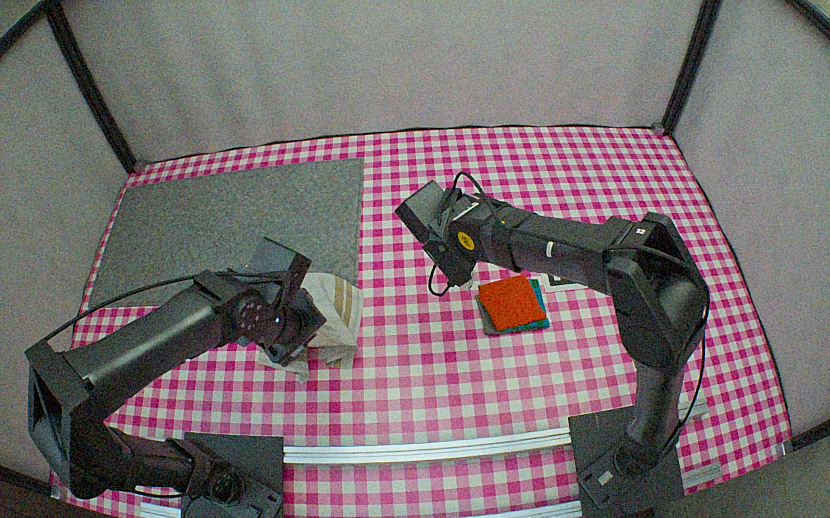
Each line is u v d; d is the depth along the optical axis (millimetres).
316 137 1182
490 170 1046
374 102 1052
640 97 1061
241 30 845
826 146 550
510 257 490
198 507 599
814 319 626
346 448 675
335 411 740
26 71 616
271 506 602
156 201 1023
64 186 809
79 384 279
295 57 926
